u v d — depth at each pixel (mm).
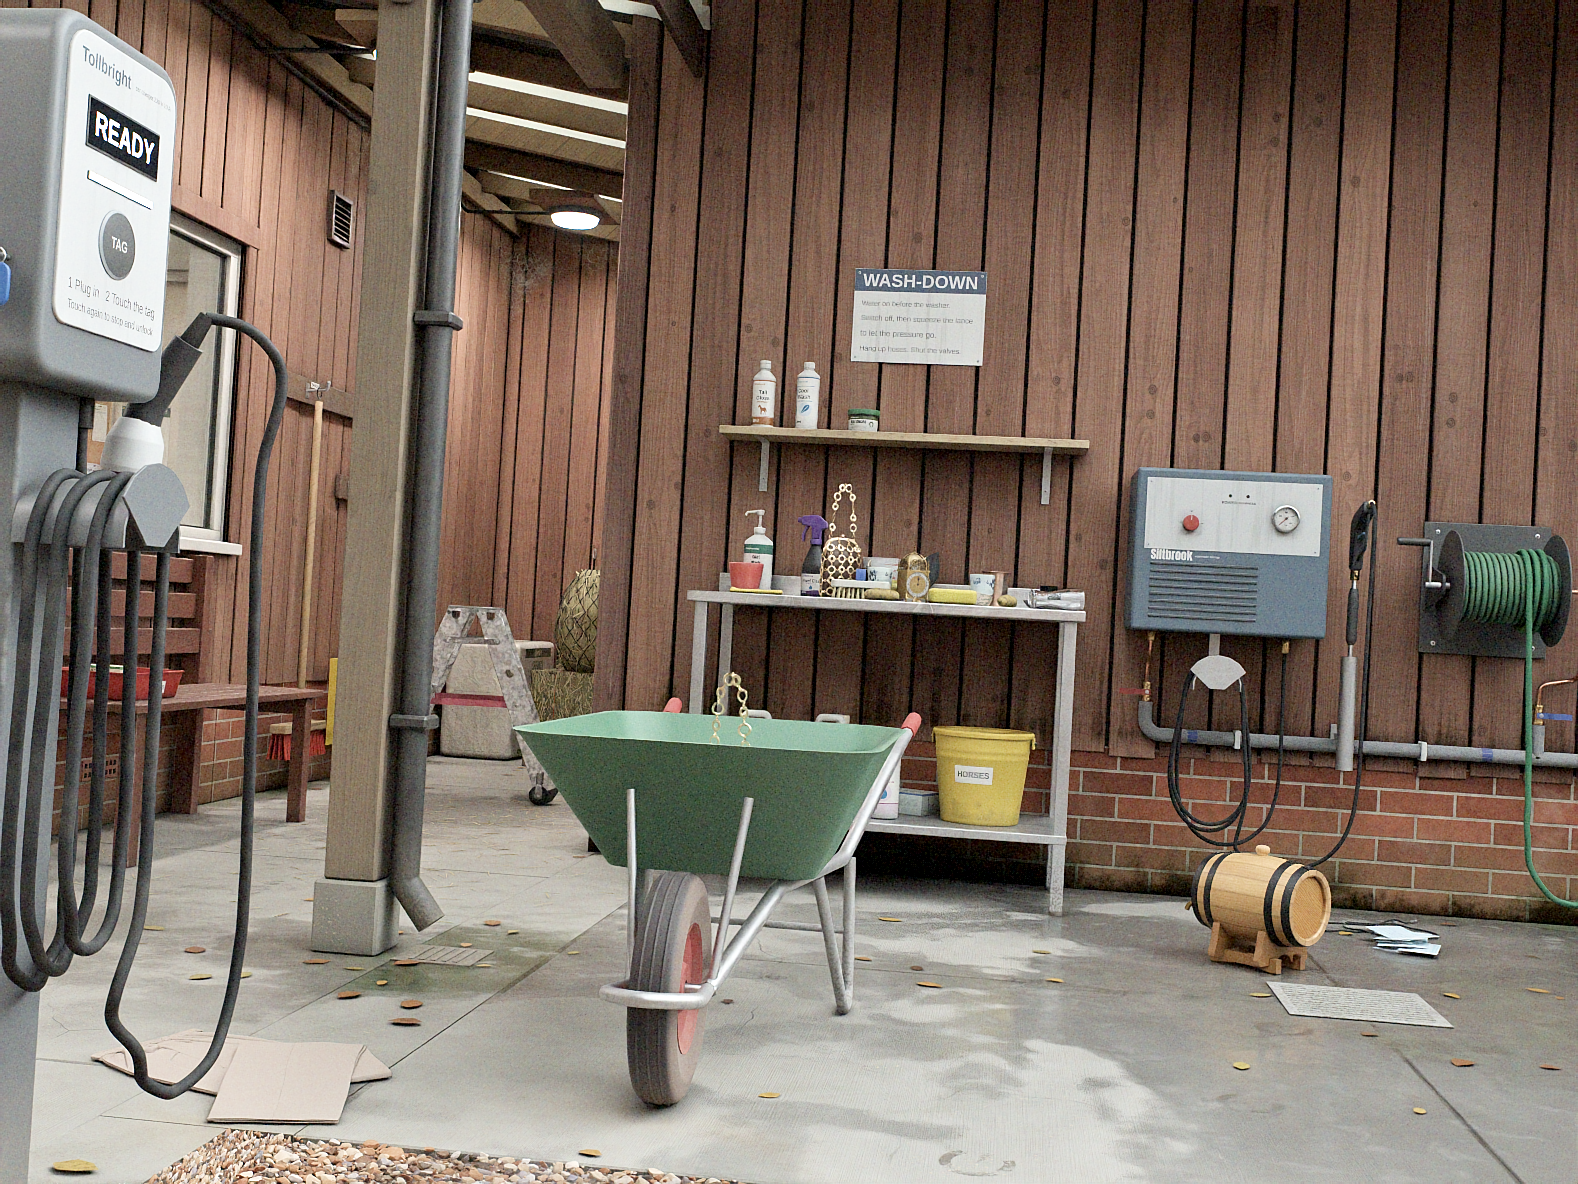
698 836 2978
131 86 1951
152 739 1978
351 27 5964
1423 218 5304
